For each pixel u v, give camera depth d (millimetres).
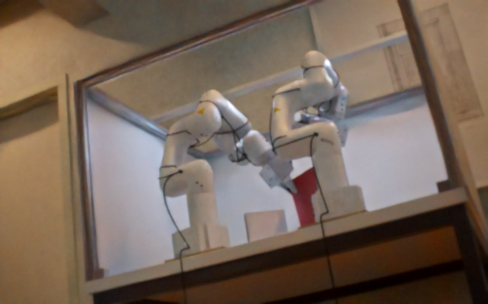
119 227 2003
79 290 2868
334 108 2040
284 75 2174
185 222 2427
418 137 2364
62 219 3137
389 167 2378
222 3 3014
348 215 1527
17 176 3335
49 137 3323
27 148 3363
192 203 1767
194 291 1943
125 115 2215
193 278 1646
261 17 1775
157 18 3143
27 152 3355
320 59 1850
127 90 3086
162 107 2975
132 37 3171
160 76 3032
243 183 2608
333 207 1553
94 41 3265
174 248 1729
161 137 2427
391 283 2208
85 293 2851
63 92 3231
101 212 1935
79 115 1952
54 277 3057
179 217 2394
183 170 1816
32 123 3400
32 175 3295
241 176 2621
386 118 2436
